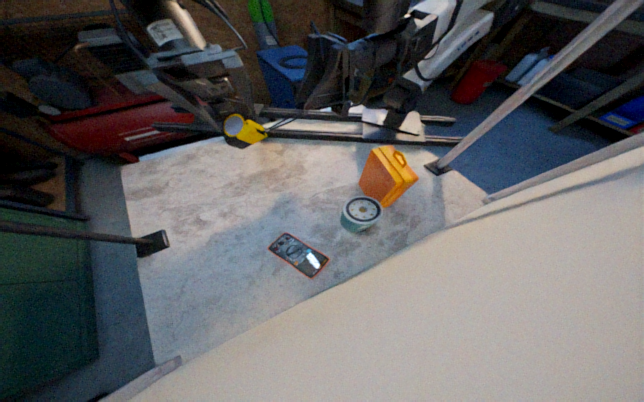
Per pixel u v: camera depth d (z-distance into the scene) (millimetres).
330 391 72
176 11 195
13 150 1246
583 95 1575
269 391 94
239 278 375
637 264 61
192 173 521
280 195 486
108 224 1197
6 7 810
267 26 1118
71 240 1041
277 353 142
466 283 106
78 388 791
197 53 197
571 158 1606
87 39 809
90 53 1028
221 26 1168
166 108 1130
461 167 1525
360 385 68
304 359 110
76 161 1447
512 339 56
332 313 177
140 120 1107
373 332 102
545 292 69
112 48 866
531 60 1711
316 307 240
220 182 505
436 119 631
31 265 837
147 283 367
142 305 958
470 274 115
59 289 867
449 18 324
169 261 391
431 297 110
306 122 655
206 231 428
